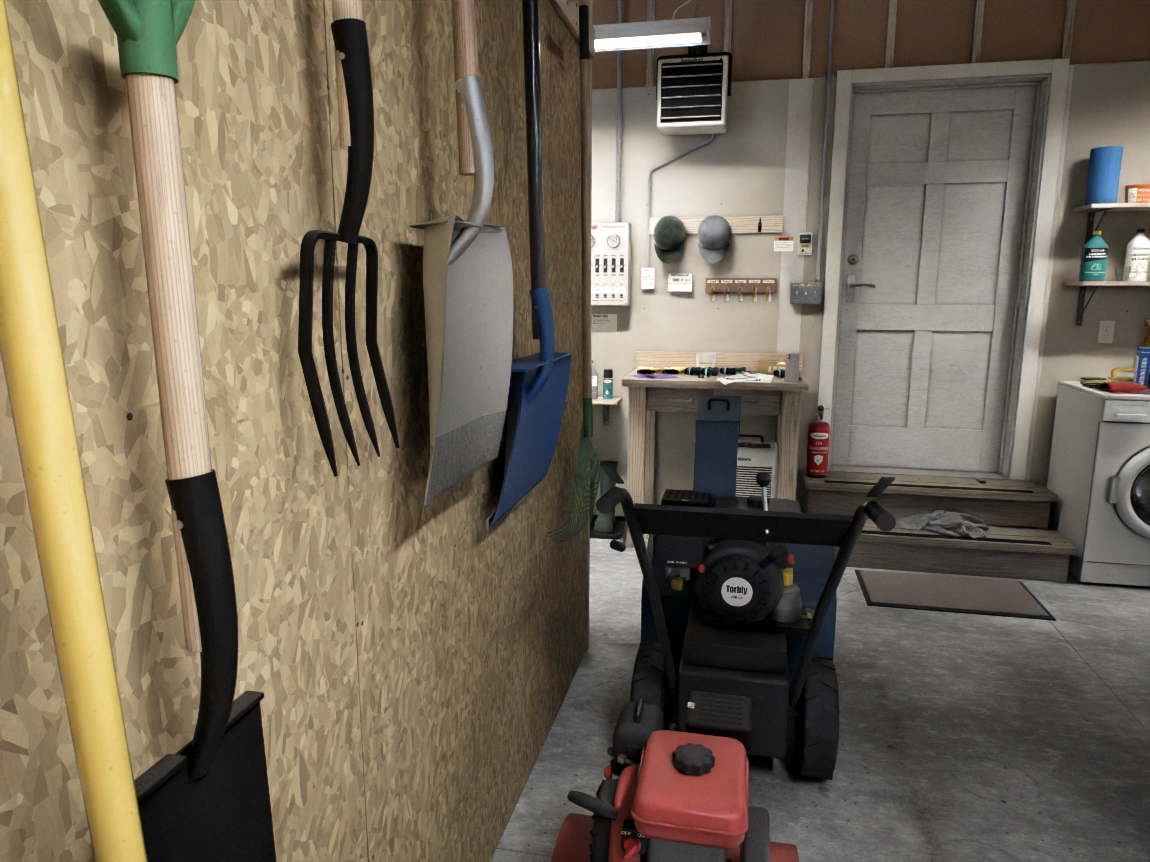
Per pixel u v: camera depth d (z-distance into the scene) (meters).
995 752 2.389
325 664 1.102
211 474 0.704
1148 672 2.884
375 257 1.076
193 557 0.699
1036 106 4.020
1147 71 3.815
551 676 2.472
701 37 3.378
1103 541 3.677
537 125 1.692
